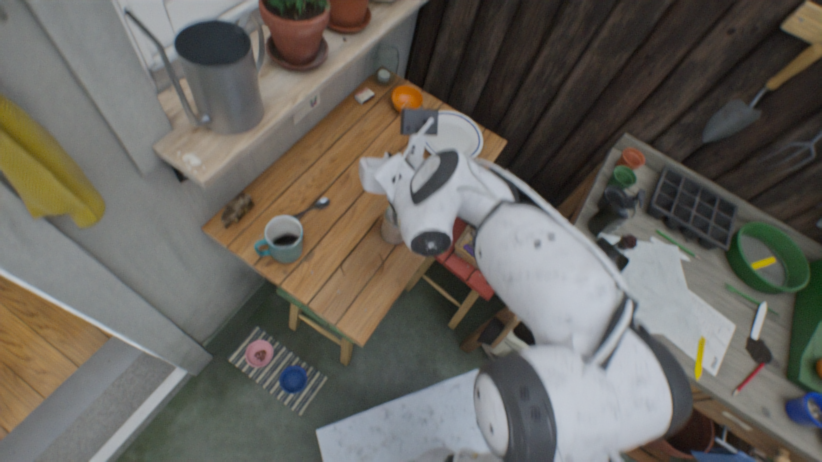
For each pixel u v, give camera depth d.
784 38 0.898
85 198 0.569
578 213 1.162
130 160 0.704
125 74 0.593
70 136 0.588
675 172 1.208
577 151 1.395
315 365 1.597
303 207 1.075
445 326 1.756
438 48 1.413
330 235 1.050
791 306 1.114
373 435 0.944
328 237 1.047
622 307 0.394
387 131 1.242
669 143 1.202
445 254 1.419
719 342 1.024
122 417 1.414
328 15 0.770
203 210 0.973
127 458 1.364
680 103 1.108
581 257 0.408
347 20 0.892
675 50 1.027
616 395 0.369
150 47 0.732
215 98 0.666
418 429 0.965
